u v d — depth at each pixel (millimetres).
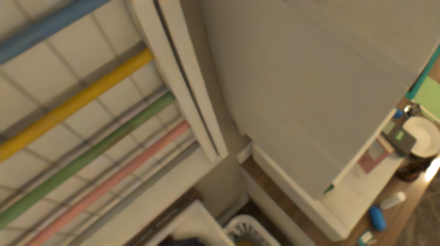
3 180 294
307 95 306
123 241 510
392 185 876
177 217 781
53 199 372
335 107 275
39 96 278
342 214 709
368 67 209
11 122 267
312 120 330
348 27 204
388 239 769
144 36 304
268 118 448
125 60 346
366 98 229
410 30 200
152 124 458
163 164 560
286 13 255
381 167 792
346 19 208
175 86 372
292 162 484
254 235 1359
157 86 418
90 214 460
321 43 238
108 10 294
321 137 336
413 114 1028
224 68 480
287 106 363
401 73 186
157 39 305
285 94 348
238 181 1132
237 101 531
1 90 244
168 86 387
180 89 384
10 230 340
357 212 711
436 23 204
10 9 218
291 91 330
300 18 243
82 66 303
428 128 989
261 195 1057
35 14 237
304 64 277
